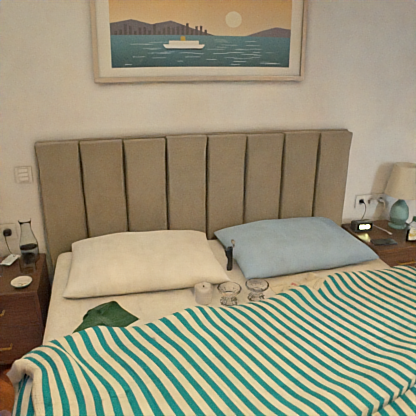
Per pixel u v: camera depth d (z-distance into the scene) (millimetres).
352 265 2040
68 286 1700
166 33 1998
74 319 1600
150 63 2029
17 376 1272
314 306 1603
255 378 1241
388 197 2684
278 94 2262
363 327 1474
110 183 2115
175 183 2203
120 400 1150
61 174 2038
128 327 1497
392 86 2415
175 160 2162
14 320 1895
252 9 2056
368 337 1419
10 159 2032
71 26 1896
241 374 1258
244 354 1346
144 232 2068
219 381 1229
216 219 2331
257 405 1139
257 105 2254
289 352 1353
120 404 1136
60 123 2035
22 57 1888
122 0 1897
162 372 1263
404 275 1813
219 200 2294
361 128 2460
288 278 1925
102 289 1708
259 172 2298
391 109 2466
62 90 1985
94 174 2081
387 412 1141
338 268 2013
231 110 2229
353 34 2246
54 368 1225
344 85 2338
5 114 1955
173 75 2077
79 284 1698
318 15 2163
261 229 2110
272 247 1935
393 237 2427
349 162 2519
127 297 1764
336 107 2373
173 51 2036
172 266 1796
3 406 1883
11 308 1871
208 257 1887
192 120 2196
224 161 2228
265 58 2160
